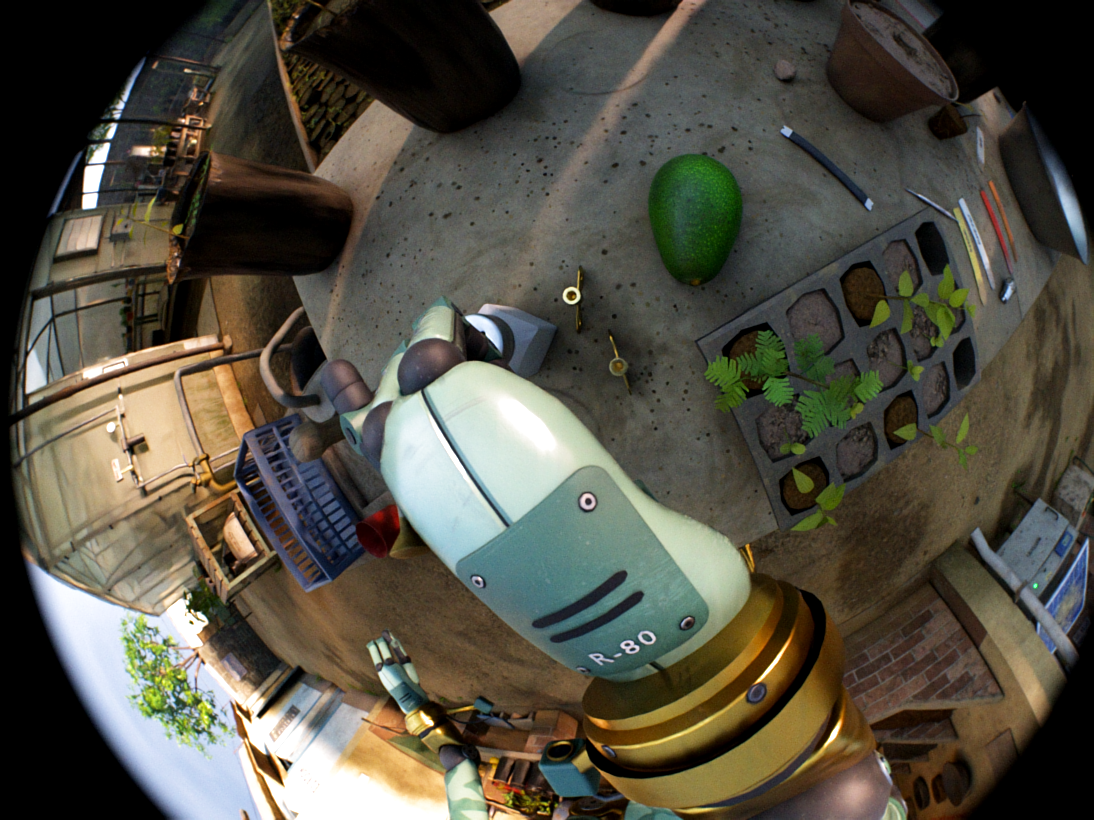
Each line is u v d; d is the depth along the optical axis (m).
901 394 0.178
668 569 0.051
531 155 0.220
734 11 0.105
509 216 0.242
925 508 0.854
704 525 0.064
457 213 0.249
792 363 0.185
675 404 0.263
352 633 2.200
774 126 0.163
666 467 0.281
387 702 2.460
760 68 0.137
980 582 0.513
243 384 1.549
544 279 0.254
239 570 1.563
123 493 0.506
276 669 5.093
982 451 0.673
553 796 2.847
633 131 0.197
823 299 0.170
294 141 0.931
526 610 0.051
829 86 0.120
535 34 0.165
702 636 0.051
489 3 0.450
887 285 0.146
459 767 0.224
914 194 0.134
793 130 0.158
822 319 0.172
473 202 0.243
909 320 0.109
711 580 0.053
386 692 2.641
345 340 0.315
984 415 0.637
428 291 0.278
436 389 0.054
